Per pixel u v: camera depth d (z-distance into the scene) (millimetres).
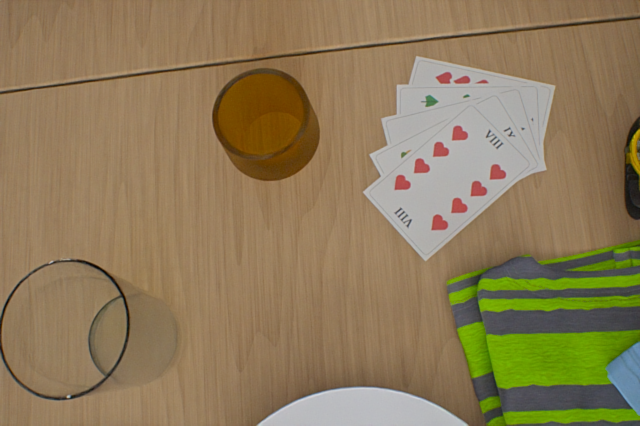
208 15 492
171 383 431
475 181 434
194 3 496
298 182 453
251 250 446
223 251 448
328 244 440
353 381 418
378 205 439
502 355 392
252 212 452
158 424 426
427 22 469
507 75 452
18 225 471
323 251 440
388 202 439
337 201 446
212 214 455
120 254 456
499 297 402
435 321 420
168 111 477
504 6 465
